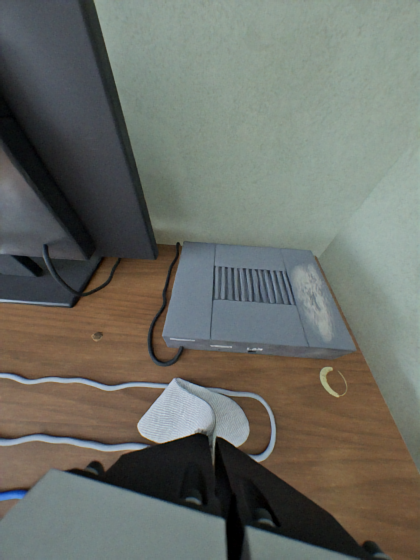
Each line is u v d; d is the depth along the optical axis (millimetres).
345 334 245
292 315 260
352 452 211
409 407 283
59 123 161
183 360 267
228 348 258
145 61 255
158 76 266
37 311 305
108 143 171
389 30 223
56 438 203
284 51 241
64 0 111
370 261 371
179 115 300
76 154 181
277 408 235
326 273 507
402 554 167
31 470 190
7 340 273
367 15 216
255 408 233
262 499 52
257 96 277
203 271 306
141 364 260
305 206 417
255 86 268
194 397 224
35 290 318
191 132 318
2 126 151
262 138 319
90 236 270
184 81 269
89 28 120
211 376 255
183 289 280
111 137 167
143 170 375
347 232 440
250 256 336
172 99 285
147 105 293
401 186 320
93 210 233
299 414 232
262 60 248
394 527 177
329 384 255
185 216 459
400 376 299
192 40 238
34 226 222
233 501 50
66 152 180
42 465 193
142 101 289
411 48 233
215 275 302
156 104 291
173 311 255
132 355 268
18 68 136
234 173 369
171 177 383
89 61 131
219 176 375
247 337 236
